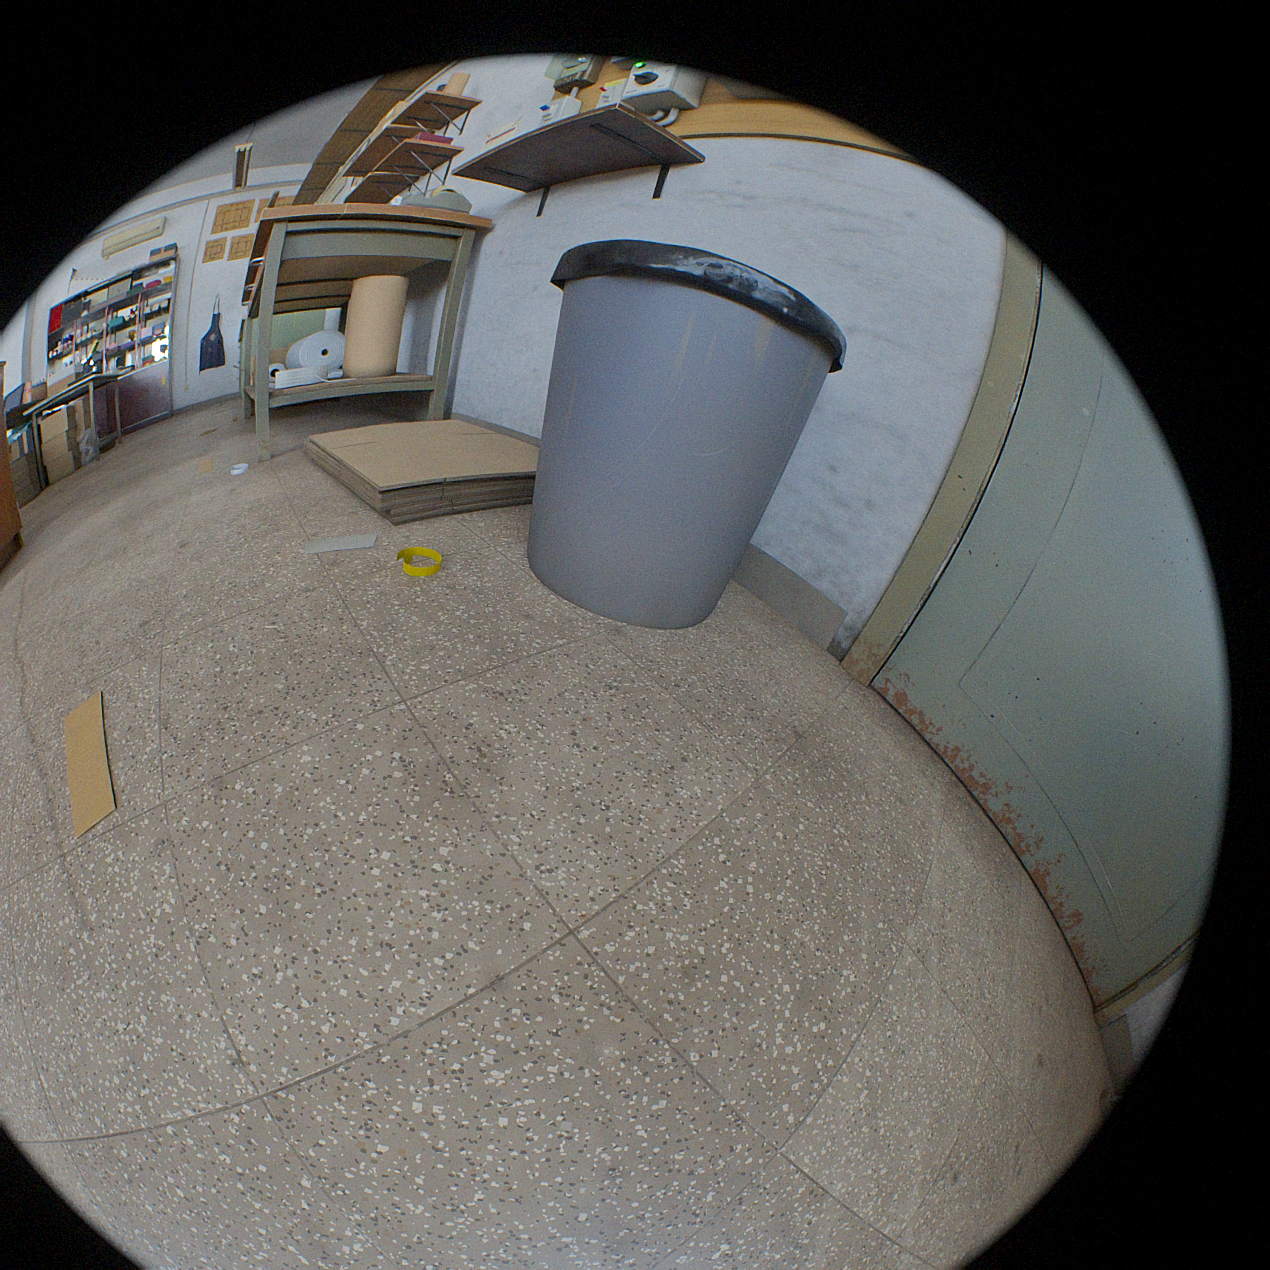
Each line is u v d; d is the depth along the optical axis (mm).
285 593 474
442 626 475
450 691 410
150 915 200
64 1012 108
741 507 419
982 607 381
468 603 514
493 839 317
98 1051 108
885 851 371
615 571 490
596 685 453
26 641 311
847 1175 138
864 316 290
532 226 563
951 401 272
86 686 305
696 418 331
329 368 1334
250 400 1594
